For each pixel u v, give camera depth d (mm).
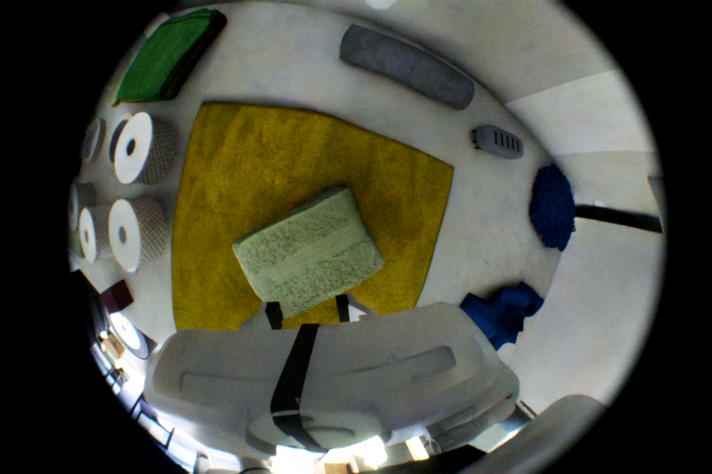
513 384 65
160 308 215
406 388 68
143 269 199
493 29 152
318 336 102
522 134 329
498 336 312
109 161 127
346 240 243
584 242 400
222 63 187
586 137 217
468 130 296
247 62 199
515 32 134
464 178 305
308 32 210
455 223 313
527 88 229
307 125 237
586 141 226
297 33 207
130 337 651
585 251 390
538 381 362
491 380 63
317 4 192
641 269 161
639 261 174
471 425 50
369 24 228
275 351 88
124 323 633
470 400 59
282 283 235
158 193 196
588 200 399
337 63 233
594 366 205
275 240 223
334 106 245
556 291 460
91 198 117
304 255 235
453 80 221
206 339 84
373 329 107
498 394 62
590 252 369
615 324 201
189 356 68
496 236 341
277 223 225
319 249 238
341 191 233
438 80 223
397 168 273
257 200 239
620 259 249
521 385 412
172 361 58
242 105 210
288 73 220
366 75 246
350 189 245
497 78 252
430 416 54
